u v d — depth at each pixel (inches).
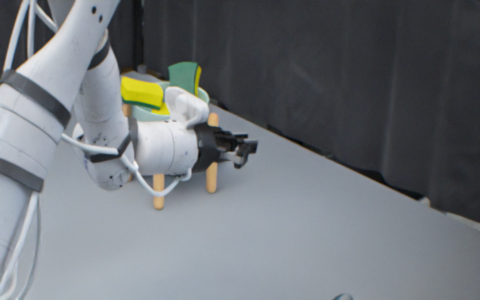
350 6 80.84
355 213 78.40
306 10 84.62
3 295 43.68
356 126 83.74
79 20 43.64
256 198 80.45
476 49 72.59
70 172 84.27
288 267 71.73
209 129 60.29
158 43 101.98
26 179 43.07
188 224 76.91
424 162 79.91
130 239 75.01
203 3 93.83
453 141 76.17
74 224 76.89
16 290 69.19
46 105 43.30
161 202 78.35
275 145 88.75
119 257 72.85
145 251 73.56
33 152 43.29
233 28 91.64
